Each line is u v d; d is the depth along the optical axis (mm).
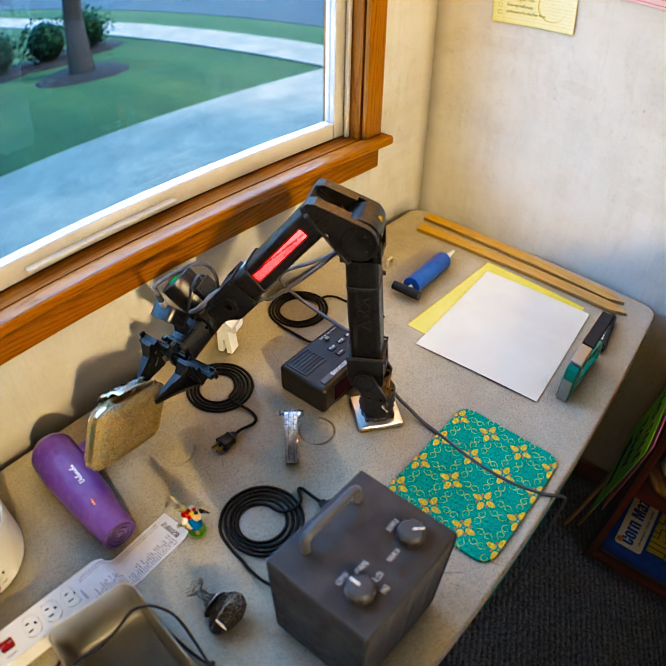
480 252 1454
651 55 1049
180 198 1063
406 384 1088
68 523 824
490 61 1324
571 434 985
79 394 1011
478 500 875
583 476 1768
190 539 818
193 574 772
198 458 941
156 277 1045
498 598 1456
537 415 1023
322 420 1014
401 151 1513
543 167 1379
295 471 926
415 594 590
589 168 1293
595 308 1288
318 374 1018
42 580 741
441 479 909
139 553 793
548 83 1252
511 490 888
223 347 1150
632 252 1319
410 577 570
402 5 1229
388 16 1211
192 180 1065
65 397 986
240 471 923
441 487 896
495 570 780
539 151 1364
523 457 941
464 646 1349
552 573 1508
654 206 1221
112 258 916
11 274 843
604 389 1075
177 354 908
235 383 1077
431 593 687
